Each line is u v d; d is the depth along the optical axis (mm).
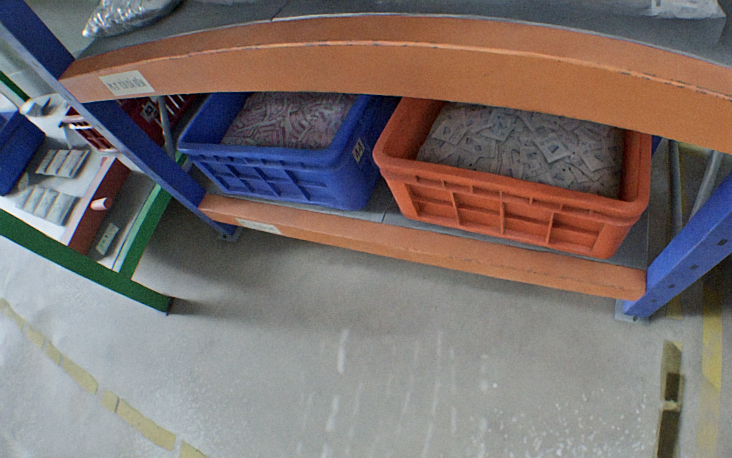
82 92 264
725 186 343
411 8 238
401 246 571
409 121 507
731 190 329
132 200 552
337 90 267
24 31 168
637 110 243
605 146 577
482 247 577
